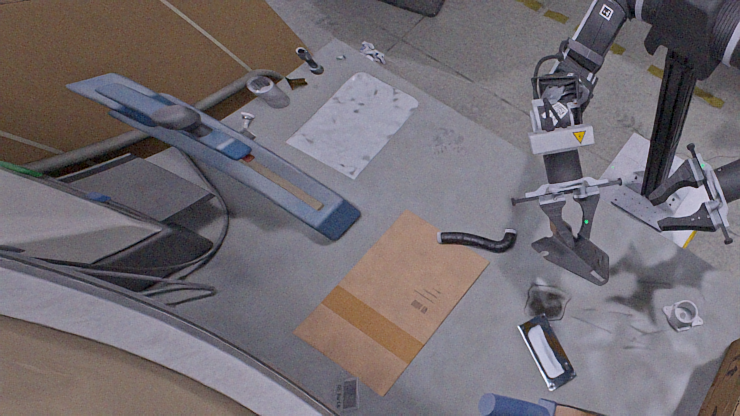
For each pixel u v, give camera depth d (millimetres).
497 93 2202
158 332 388
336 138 1090
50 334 398
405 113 1120
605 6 824
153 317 393
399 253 987
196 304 946
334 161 1068
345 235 1004
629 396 895
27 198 868
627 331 941
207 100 1456
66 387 339
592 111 2178
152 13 1351
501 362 913
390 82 1152
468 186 1054
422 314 941
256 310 942
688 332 943
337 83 1146
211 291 955
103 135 1406
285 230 1005
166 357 382
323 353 909
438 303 950
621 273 986
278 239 997
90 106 1370
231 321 934
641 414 884
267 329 929
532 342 924
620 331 941
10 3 1263
